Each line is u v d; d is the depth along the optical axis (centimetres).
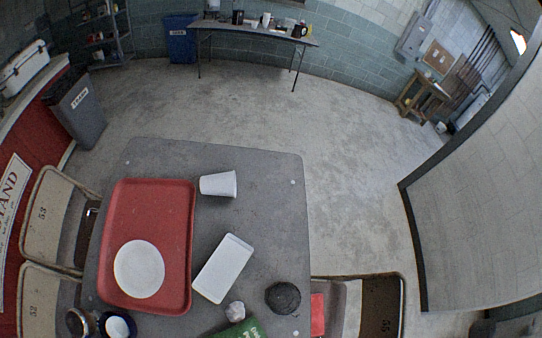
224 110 188.9
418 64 218.0
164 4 162.0
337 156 184.1
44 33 95.4
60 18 101.3
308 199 151.1
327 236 136.7
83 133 115.2
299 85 246.4
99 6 126.0
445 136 310.4
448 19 126.2
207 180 54.9
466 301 65.9
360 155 193.0
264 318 42.7
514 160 48.7
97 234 43.2
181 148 66.8
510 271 36.9
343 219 147.0
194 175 62.1
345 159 184.3
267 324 41.9
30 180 69.4
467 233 86.7
